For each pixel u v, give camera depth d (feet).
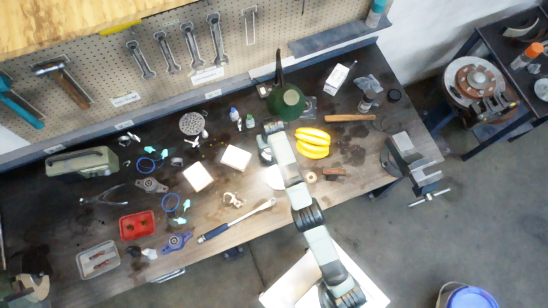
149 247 5.683
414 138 6.338
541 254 8.658
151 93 5.685
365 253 8.596
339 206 8.939
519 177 9.253
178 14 4.460
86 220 5.798
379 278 8.424
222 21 4.865
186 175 5.890
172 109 6.137
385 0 5.550
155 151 6.151
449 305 7.486
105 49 4.510
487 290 8.382
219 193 5.972
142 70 5.123
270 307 5.712
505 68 7.144
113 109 5.675
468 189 9.131
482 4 7.436
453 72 6.979
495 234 8.789
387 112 6.486
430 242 8.702
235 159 6.073
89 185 5.977
